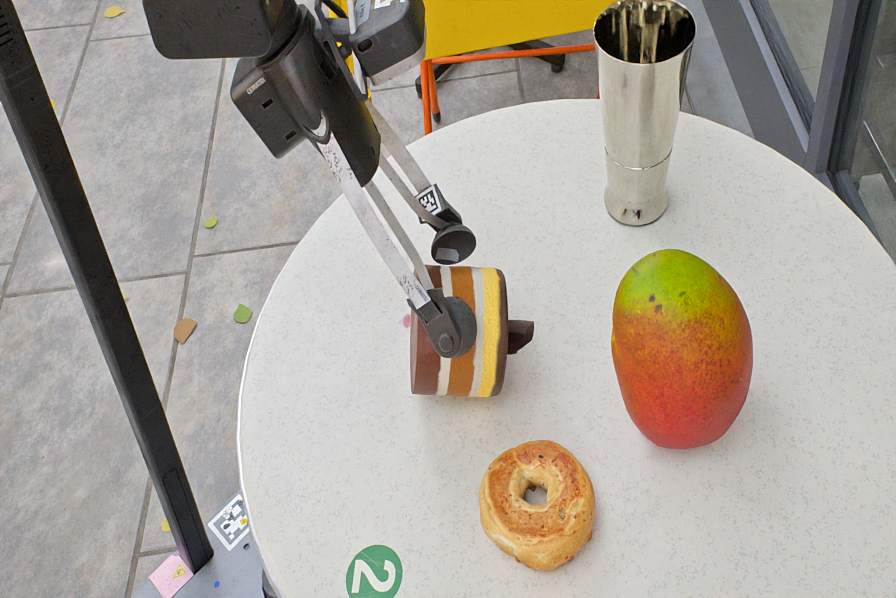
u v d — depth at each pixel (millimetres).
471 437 782
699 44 2423
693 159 967
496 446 774
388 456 778
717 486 733
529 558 686
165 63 2605
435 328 711
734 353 689
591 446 765
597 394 797
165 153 2361
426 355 744
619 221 922
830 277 852
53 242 2194
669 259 691
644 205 903
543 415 788
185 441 1807
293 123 660
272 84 642
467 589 699
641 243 901
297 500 761
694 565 695
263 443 799
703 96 2293
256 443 800
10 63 975
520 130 1024
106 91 2546
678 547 704
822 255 869
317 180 2246
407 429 793
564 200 949
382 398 816
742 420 768
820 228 890
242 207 2210
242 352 1932
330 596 707
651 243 900
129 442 1820
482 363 751
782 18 2450
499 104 2359
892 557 687
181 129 2416
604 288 870
